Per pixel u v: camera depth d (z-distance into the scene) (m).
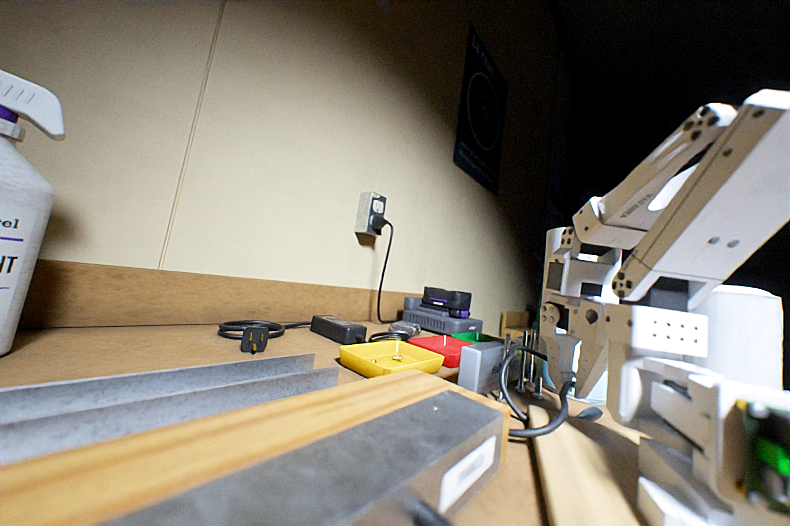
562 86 2.275
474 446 0.155
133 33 0.402
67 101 0.358
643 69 2.722
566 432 0.234
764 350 0.267
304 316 0.585
